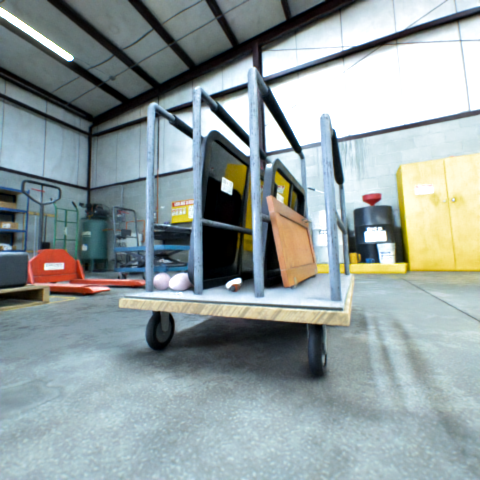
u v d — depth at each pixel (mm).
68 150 7457
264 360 724
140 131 7402
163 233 5739
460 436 407
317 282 1029
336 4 5095
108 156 7849
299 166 5154
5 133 6122
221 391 563
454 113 4294
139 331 1048
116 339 950
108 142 7921
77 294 2248
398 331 954
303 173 1478
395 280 2679
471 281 2426
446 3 4466
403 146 4410
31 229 6343
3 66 5997
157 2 4963
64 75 6423
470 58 4256
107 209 7438
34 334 1046
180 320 1218
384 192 4476
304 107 5367
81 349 853
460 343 816
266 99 899
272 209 807
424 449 383
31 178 6418
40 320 1292
